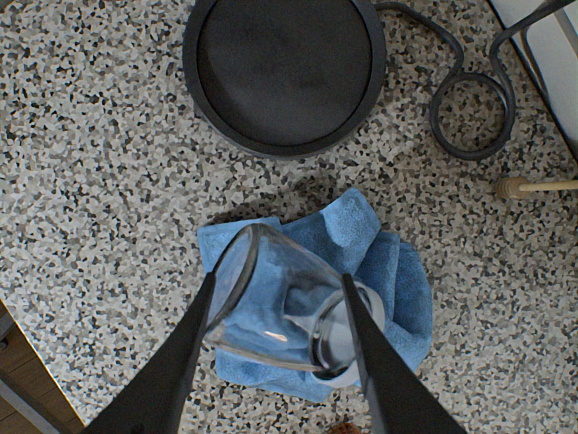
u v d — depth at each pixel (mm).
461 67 373
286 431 383
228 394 379
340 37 352
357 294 188
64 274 368
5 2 832
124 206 367
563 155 381
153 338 374
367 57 354
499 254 383
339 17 351
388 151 374
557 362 390
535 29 345
